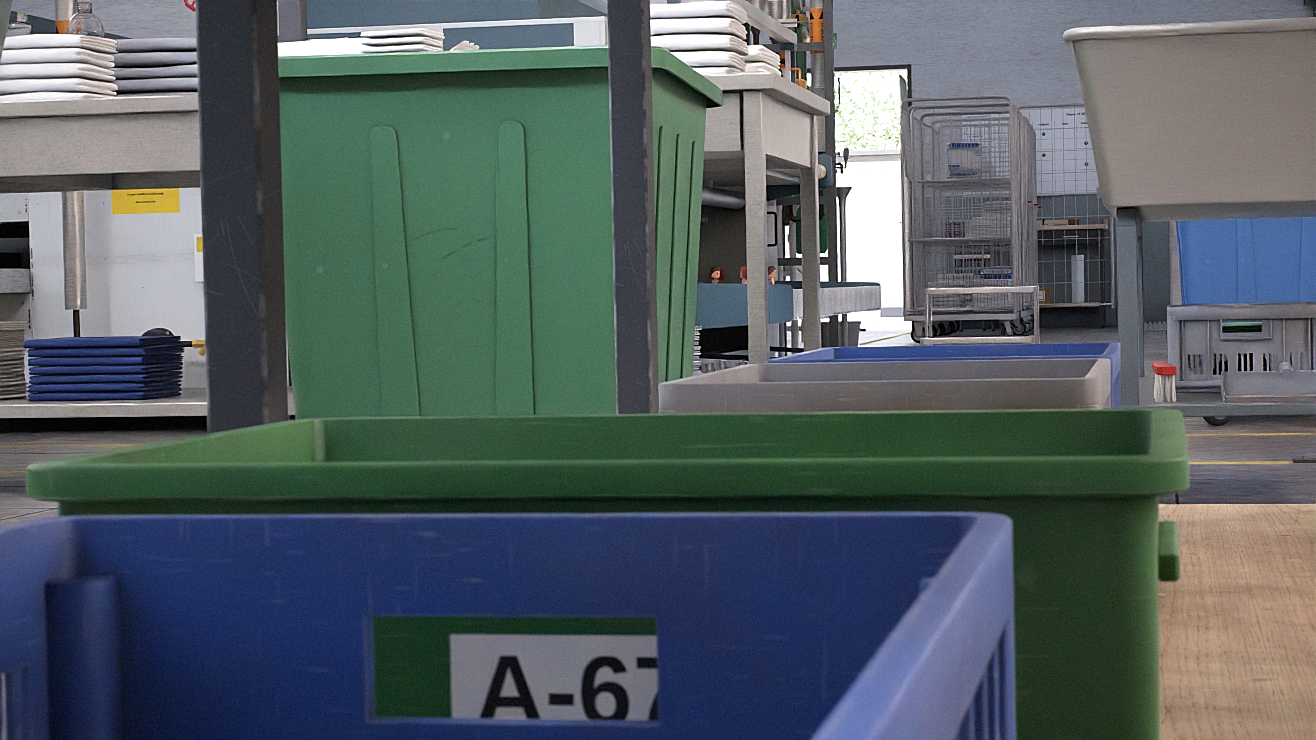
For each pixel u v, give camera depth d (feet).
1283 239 23.817
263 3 4.941
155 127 18.075
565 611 2.413
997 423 3.522
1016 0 72.653
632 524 2.396
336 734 2.464
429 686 2.755
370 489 2.723
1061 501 2.607
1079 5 72.298
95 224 27.272
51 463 2.858
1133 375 14.687
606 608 2.405
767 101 17.586
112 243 27.240
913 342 59.266
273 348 4.965
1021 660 2.623
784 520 2.366
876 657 1.464
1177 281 27.064
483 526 2.426
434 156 11.803
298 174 11.897
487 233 11.807
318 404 12.000
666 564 2.391
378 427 3.705
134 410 18.160
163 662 2.498
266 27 4.955
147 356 18.780
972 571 1.883
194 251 26.853
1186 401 15.001
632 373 8.636
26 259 37.113
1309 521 7.729
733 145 17.231
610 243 11.741
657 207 12.306
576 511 2.712
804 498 2.661
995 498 2.620
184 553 2.489
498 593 2.426
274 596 2.472
